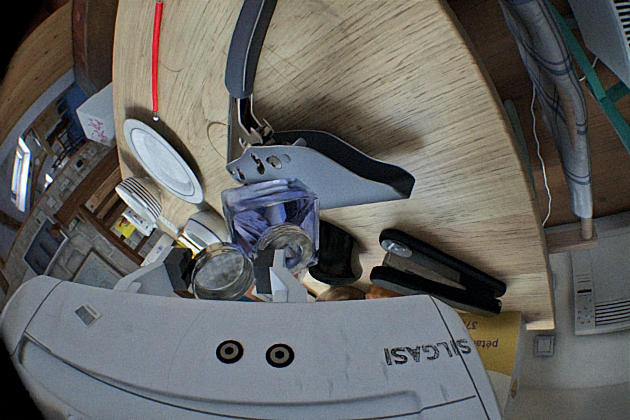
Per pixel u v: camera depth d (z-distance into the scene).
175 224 0.746
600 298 0.635
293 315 0.080
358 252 0.347
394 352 0.069
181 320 0.070
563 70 0.152
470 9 0.581
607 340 0.558
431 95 0.156
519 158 0.165
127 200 0.532
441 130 0.173
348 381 0.060
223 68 0.200
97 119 0.996
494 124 0.151
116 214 1.149
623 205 0.742
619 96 0.385
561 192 0.892
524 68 0.637
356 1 0.125
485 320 0.356
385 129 0.192
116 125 0.385
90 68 1.505
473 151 0.174
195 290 0.113
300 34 0.154
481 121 0.153
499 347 0.309
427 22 0.120
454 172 0.196
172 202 0.573
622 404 0.304
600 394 0.433
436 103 0.158
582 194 0.227
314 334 0.074
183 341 0.063
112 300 0.069
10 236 1.603
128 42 0.205
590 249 0.776
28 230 1.163
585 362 0.580
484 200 0.203
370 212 0.282
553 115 0.231
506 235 0.222
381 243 0.298
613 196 0.751
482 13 0.574
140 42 0.201
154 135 0.310
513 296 0.298
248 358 0.063
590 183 0.215
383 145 0.205
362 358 0.067
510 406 0.254
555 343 0.725
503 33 0.589
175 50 0.198
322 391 0.057
